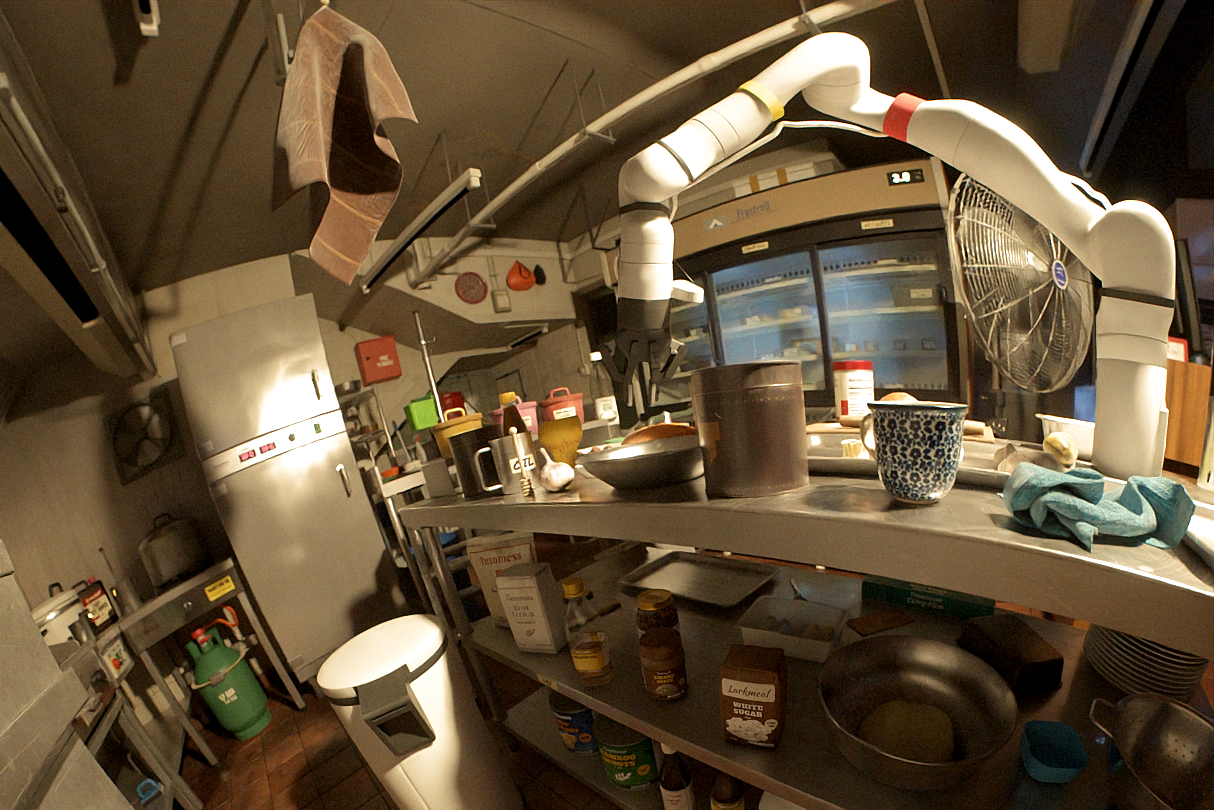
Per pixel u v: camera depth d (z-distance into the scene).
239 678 1.654
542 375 3.825
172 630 1.292
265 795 1.358
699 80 0.921
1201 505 0.212
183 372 1.022
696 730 0.696
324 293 2.008
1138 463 0.274
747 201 1.447
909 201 1.033
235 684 1.629
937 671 0.599
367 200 0.457
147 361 1.111
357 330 2.581
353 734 0.810
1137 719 0.371
